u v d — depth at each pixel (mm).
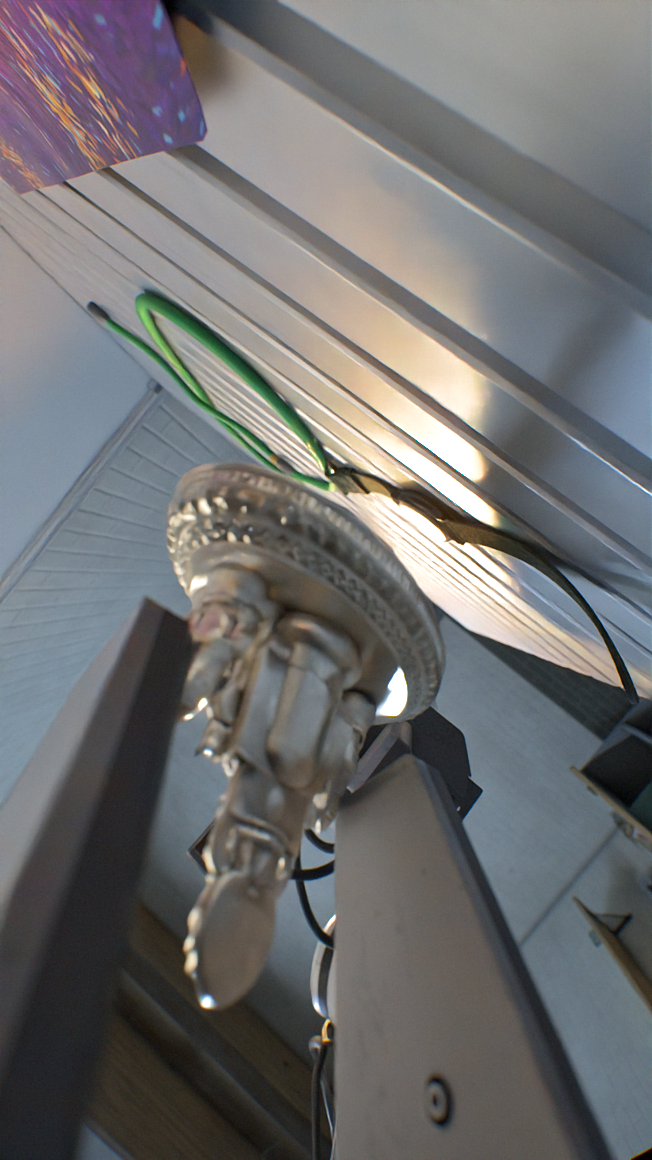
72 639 1494
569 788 3016
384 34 58
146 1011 2566
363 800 81
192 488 73
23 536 808
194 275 184
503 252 73
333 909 3112
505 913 3016
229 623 69
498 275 77
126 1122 2214
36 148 182
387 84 71
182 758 3247
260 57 74
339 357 155
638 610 168
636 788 2723
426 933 59
